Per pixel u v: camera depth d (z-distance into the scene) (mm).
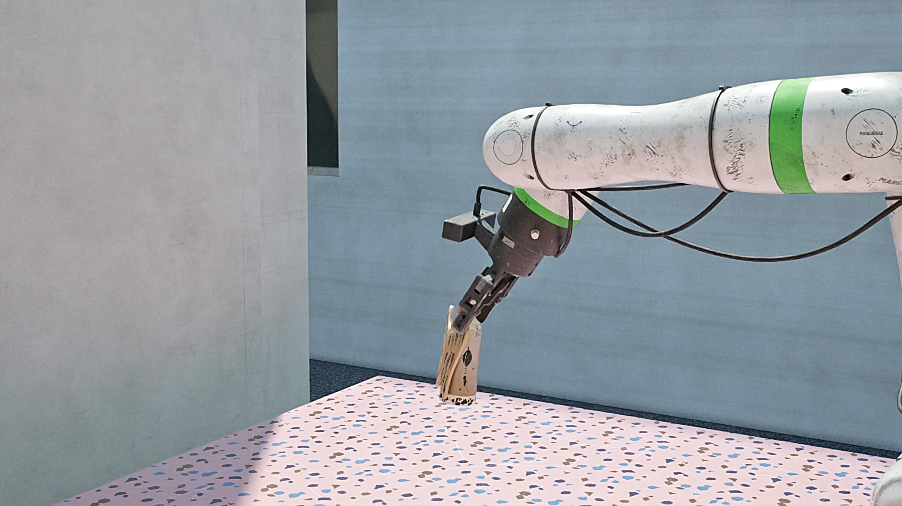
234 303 2388
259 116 2412
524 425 2024
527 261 1476
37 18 1869
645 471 1778
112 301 2072
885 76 1060
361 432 1972
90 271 2018
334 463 1803
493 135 1310
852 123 1047
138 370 2147
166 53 2145
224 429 2393
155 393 2194
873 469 1798
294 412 2094
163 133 2156
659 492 1683
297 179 2553
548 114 1279
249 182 2400
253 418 2479
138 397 2153
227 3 2290
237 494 1657
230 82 2319
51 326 1949
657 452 1875
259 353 2480
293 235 2557
